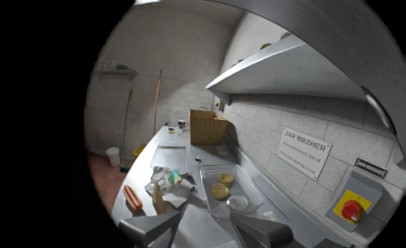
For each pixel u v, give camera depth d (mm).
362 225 111
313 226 223
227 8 1030
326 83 187
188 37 1216
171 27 1007
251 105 661
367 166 161
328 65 121
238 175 519
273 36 527
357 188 138
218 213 294
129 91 958
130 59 819
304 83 235
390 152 114
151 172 350
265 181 453
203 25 1254
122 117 963
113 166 766
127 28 538
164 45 1067
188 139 837
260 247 56
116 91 810
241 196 382
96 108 575
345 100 231
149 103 1196
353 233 120
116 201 122
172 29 1031
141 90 1075
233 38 1312
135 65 906
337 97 245
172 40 1104
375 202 91
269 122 504
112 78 701
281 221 299
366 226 99
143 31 767
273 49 147
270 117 501
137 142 1181
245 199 370
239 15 1179
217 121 800
